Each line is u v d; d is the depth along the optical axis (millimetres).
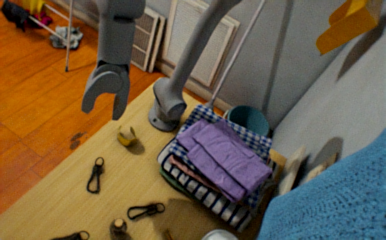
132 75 2186
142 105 884
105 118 1886
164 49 2112
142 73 2225
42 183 669
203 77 2058
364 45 1031
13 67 1964
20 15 1979
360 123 618
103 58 502
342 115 769
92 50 2250
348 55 1189
